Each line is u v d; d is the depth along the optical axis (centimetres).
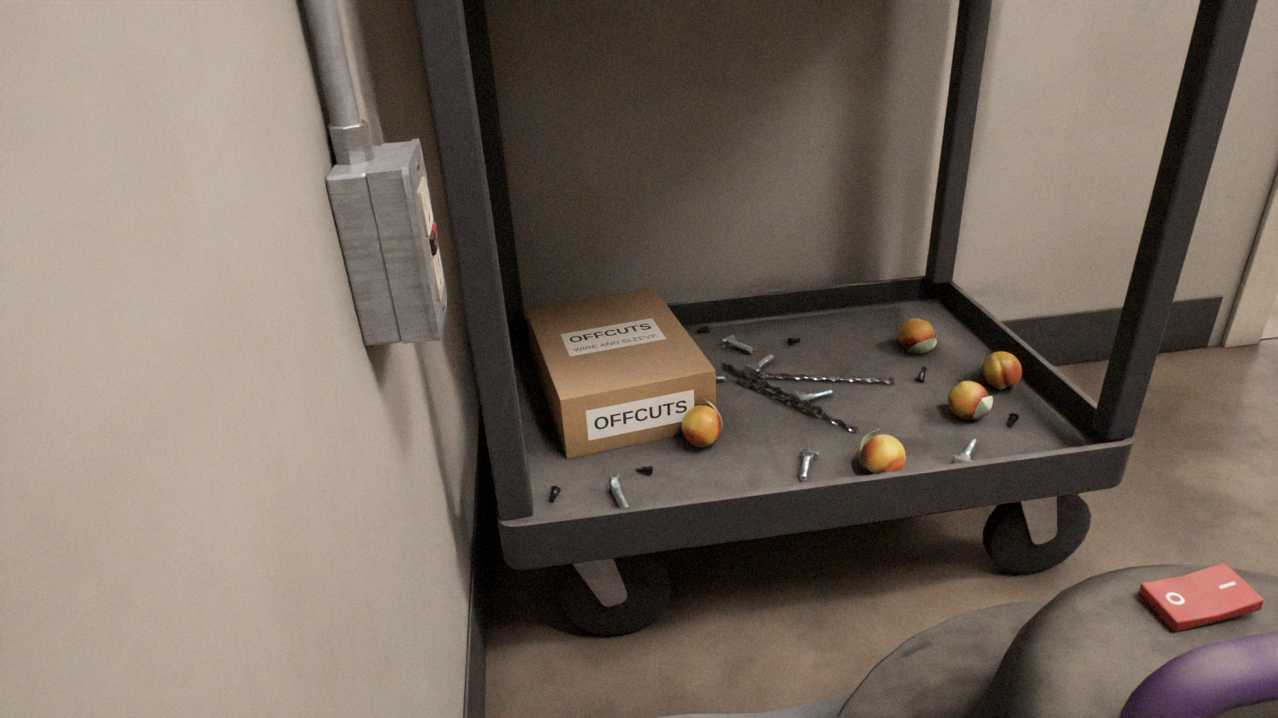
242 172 33.3
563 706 84.3
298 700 32.9
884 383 102.3
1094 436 88.8
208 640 25.7
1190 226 71.8
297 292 38.9
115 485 21.4
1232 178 125.6
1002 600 93.6
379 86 66.2
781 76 108.8
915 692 41.6
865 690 43.0
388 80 70.8
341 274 47.6
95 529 20.3
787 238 120.2
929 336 105.9
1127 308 77.5
